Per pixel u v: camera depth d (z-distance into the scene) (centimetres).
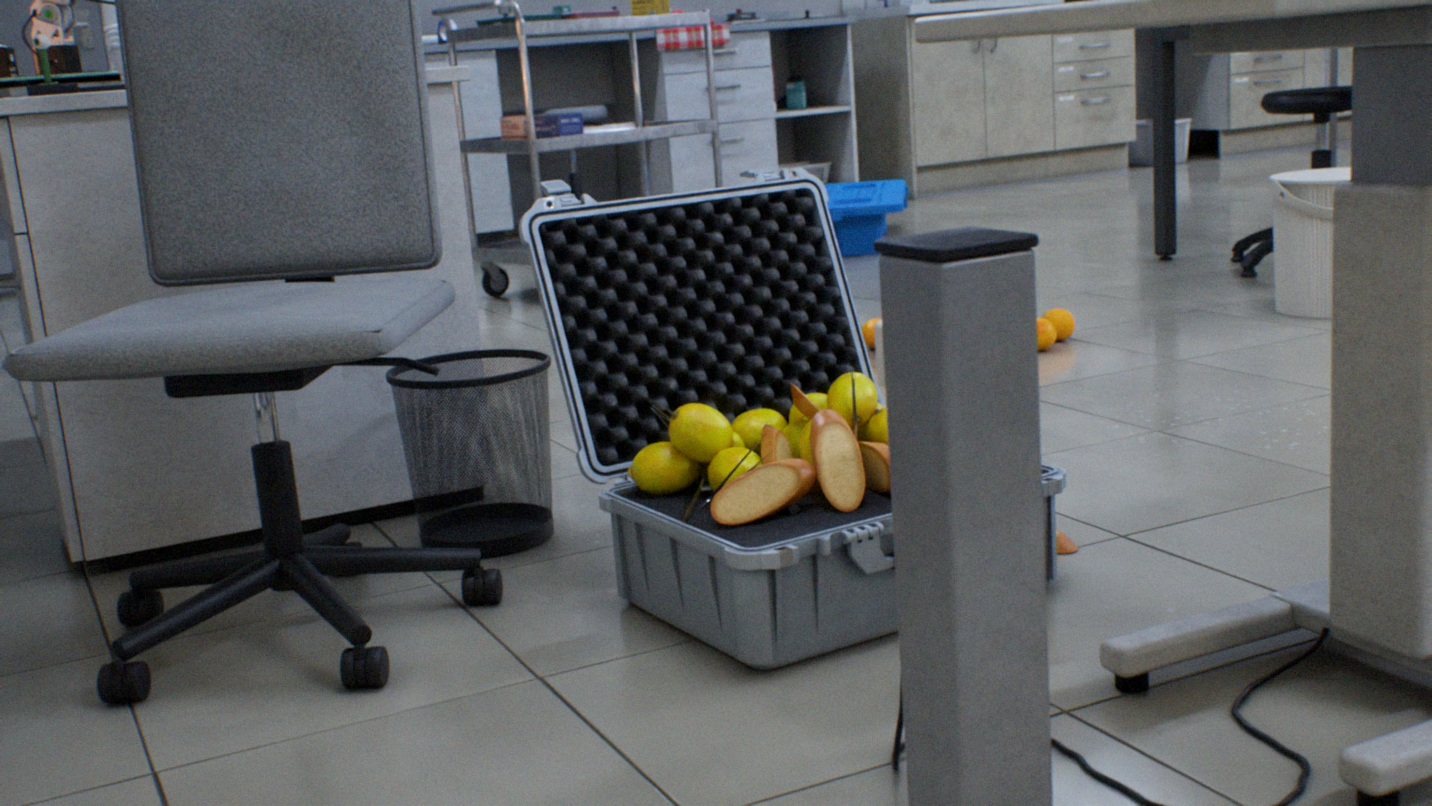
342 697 199.4
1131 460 279.0
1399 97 161.2
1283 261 397.7
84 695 207.0
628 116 725.2
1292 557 223.8
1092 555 230.9
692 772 171.0
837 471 209.5
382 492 275.3
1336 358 172.3
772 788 165.9
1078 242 562.8
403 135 228.7
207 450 261.3
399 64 227.4
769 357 244.5
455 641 215.8
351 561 222.1
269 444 216.4
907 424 141.4
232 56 227.9
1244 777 160.9
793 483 206.9
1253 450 279.6
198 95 228.8
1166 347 372.3
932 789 148.1
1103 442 293.1
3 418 393.8
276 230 231.2
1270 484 258.8
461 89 646.5
